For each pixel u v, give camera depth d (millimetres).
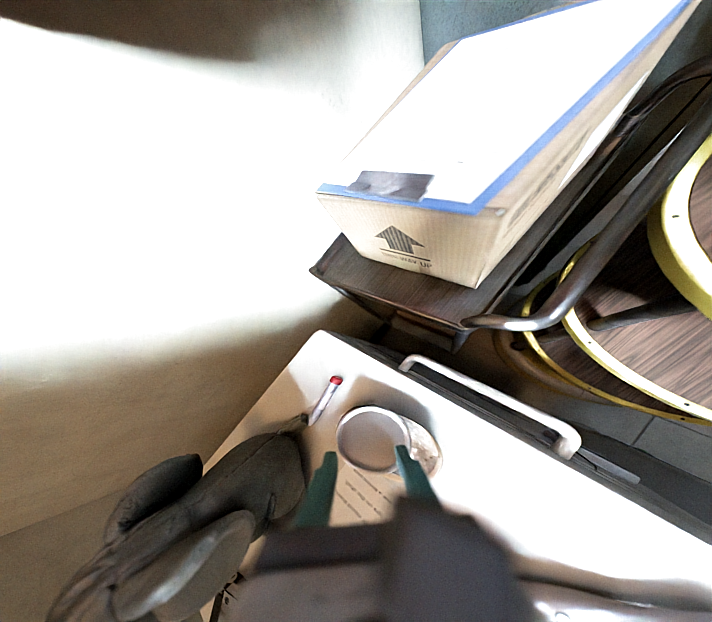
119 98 198
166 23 193
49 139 185
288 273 462
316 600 73
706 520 309
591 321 359
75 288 247
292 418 365
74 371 292
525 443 235
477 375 959
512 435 243
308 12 253
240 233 343
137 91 202
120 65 189
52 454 333
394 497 55
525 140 170
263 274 418
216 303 383
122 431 396
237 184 302
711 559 166
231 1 211
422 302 353
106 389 334
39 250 214
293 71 275
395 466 207
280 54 257
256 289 427
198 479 280
